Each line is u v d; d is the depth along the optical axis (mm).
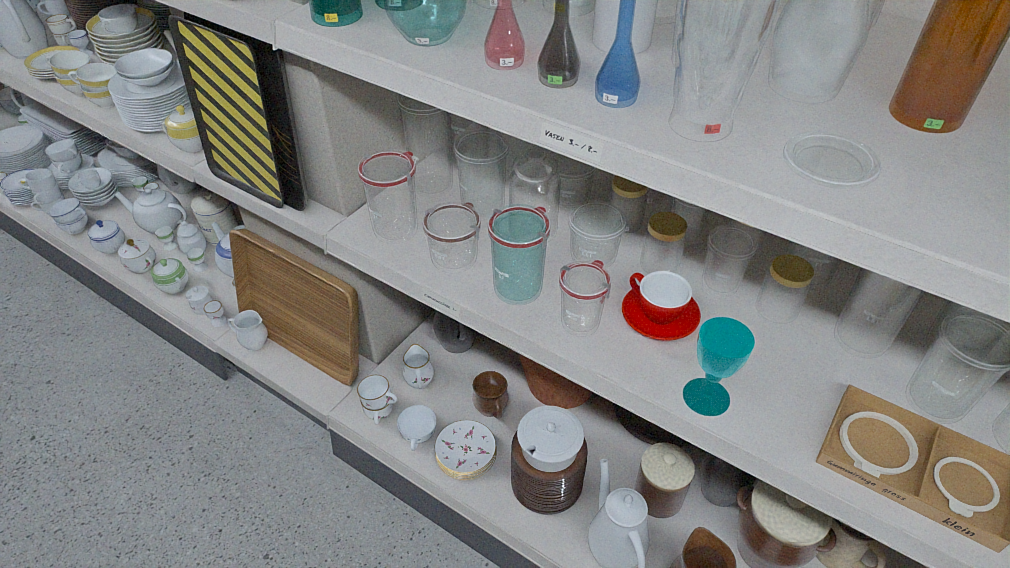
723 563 1320
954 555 946
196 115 1463
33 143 2335
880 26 1080
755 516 1323
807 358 1185
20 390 1942
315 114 1302
